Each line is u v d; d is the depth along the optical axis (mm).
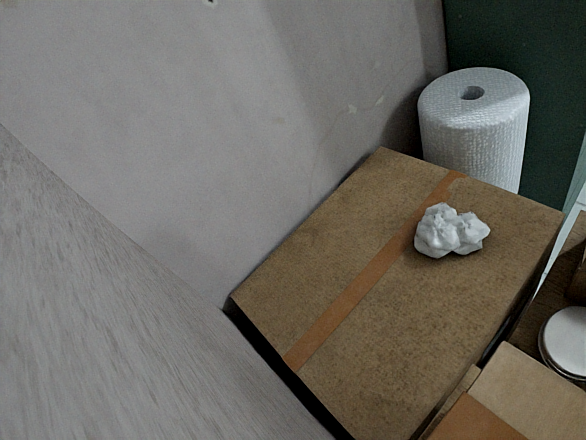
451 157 919
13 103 425
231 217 776
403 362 594
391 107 1016
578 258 684
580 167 1152
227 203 752
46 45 424
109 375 179
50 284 206
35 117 452
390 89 978
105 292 284
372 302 693
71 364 156
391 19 863
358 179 936
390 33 882
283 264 849
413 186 845
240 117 688
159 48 532
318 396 613
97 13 451
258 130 730
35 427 102
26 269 193
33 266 204
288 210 894
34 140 463
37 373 128
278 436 338
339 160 952
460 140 856
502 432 197
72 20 433
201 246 752
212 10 562
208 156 675
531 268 603
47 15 408
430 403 534
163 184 635
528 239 640
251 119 707
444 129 862
